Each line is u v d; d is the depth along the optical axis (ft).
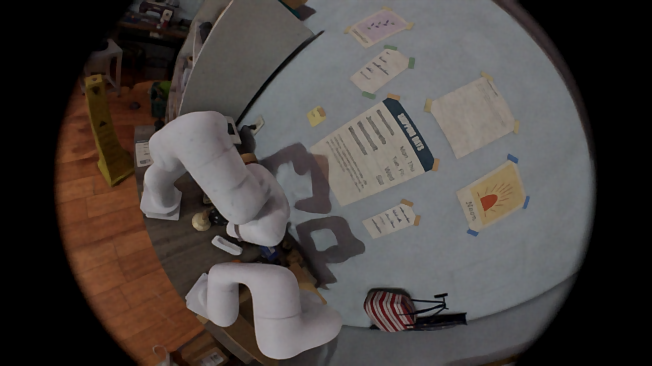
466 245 1.221
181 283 0.932
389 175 1.573
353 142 1.696
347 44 1.402
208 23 1.338
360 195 1.790
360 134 1.634
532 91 0.475
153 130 1.261
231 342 0.864
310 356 1.806
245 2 0.652
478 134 1.000
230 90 1.805
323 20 1.414
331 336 0.520
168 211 1.062
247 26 0.963
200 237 1.397
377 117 1.496
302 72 1.804
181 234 1.220
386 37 1.155
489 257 1.052
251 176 0.702
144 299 1.151
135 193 2.056
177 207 1.193
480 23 0.502
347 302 2.329
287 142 2.181
